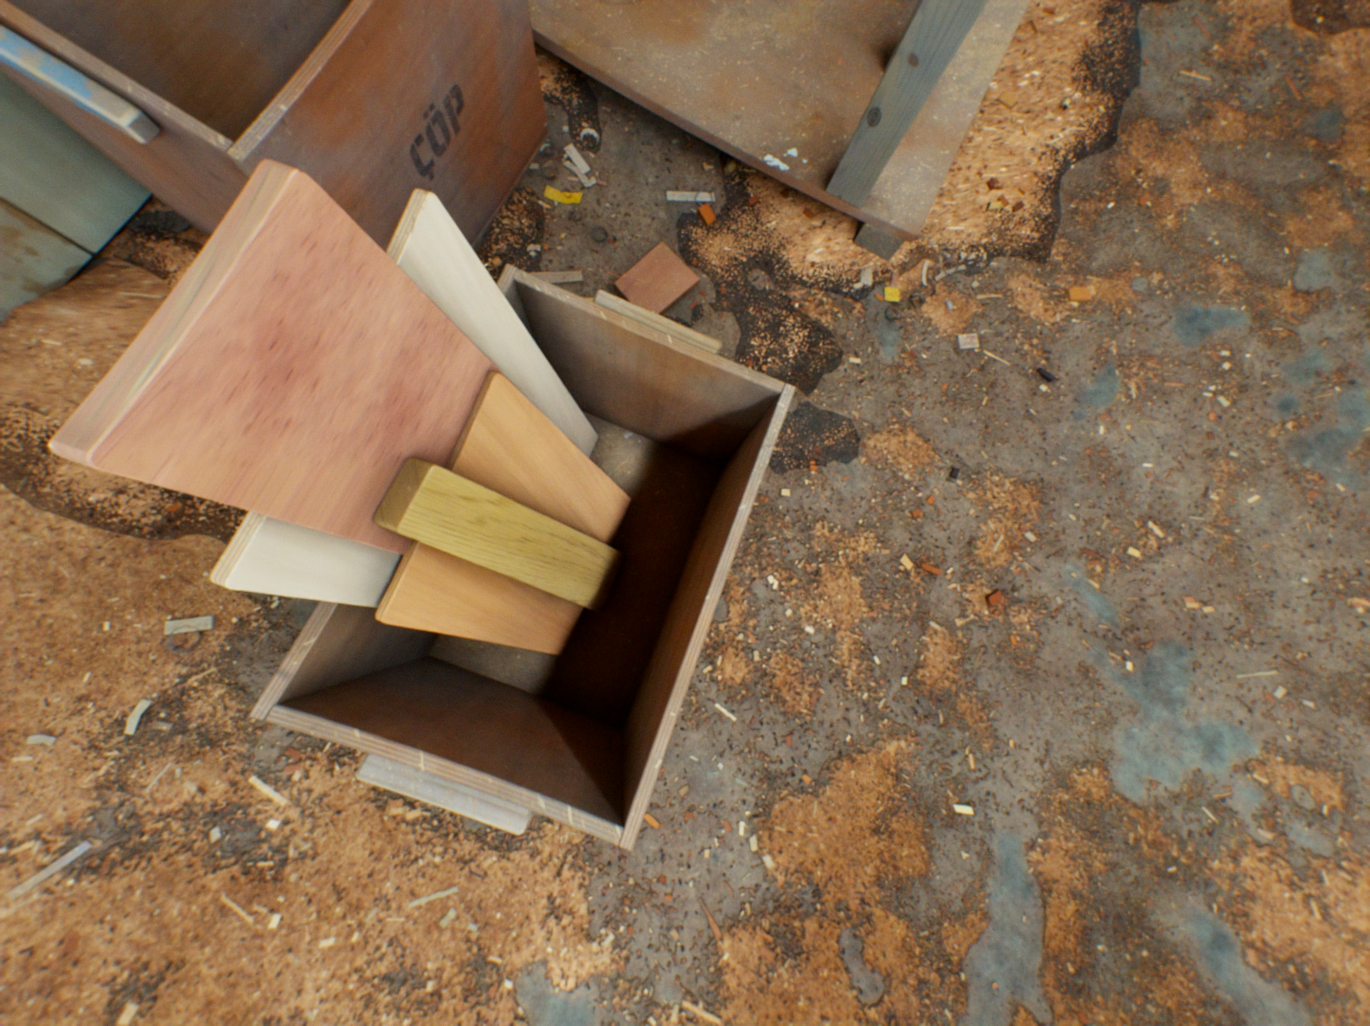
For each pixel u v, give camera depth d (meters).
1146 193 0.949
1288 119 0.992
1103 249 0.923
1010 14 0.902
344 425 0.331
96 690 0.654
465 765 0.403
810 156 0.824
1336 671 0.812
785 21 0.862
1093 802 0.743
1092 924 0.715
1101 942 0.712
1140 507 0.837
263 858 0.636
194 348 0.252
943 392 0.846
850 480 0.801
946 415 0.839
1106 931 0.715
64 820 0.631
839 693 0.735
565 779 0.449
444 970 0.632
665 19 0.840
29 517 0.683
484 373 0.438
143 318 0.730
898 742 0.731
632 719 0.617
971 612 0.779
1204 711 0.783
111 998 0.609
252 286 0.265
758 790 0.700
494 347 0.469
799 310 0.850
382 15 0.534
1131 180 0.951
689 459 0.772
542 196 0.841
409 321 0.352
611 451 0.762
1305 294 0.932
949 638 0.767
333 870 0.639
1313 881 0.754
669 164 0.876
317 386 0.307
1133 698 0.777
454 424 0.423
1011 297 0.891
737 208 0.874
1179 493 0.848
